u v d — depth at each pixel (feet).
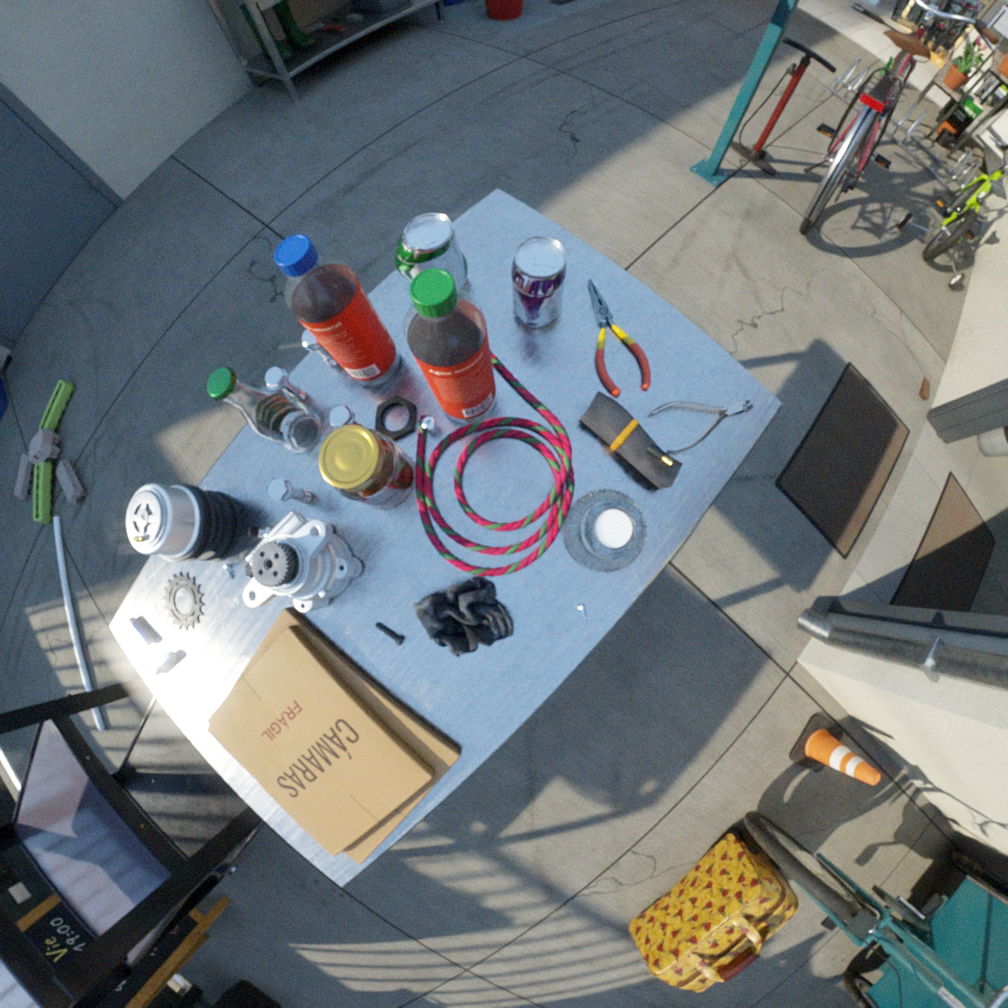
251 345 4.506
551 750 3.982
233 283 4.628
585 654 1.438
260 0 3.008
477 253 1.623
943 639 2.427
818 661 3.733
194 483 4.306
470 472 1.512
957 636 2.304
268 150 4.967
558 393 1.547
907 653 2.489
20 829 1.701
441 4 4.985
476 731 1.405
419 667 1.432
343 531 1.488
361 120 5.002
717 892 3.119
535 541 1.458
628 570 1.472
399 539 1.485
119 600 4.128
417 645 1.441
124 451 4.361
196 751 3.331
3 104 1.991
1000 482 4.318
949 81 3.869
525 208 1.654
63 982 0.650
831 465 4.310
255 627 1.444
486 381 1.250
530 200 4.734
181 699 1.401
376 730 1.316
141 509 1.100
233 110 5.191
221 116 5.181
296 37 4.389
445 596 1.419
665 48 5.334
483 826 3.871
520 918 3.705
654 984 3.512
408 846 3.830
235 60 4.477
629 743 3.986
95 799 1.807
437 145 4.886
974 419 3.679
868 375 4.477
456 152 4.861
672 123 4.984
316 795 1.281
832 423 4.371
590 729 4.008
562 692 4.056
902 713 2.684
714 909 2.957
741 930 2.637
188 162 5.022
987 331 3.780
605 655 4.100
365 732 1.315
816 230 4.755
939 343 4.573
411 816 1.360
